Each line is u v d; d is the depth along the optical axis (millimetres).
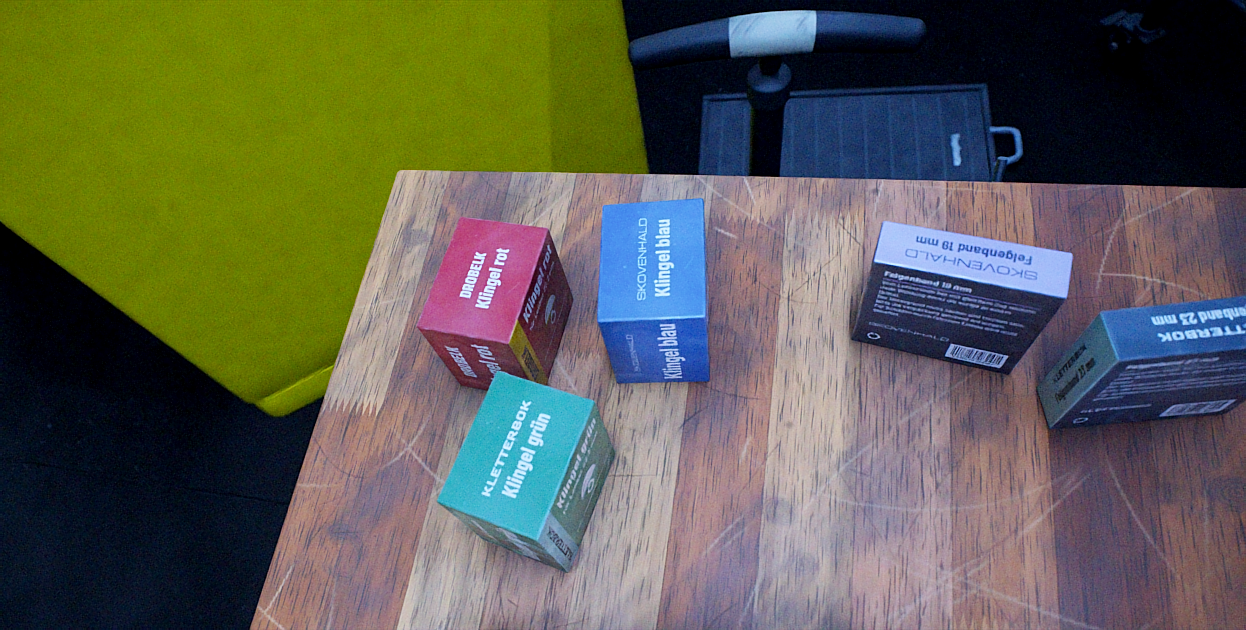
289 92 930
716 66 1596
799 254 426
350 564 405
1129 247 387
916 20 691
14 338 1698
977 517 349
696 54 734
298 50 893
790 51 713
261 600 407
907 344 381
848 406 384
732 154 1489
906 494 360
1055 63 1424
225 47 854
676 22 1673
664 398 407
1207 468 337
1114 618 321
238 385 1319
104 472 1493
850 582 349
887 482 364
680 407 403
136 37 807
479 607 381
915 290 340
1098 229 394
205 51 849
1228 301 293
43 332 1687
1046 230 400
